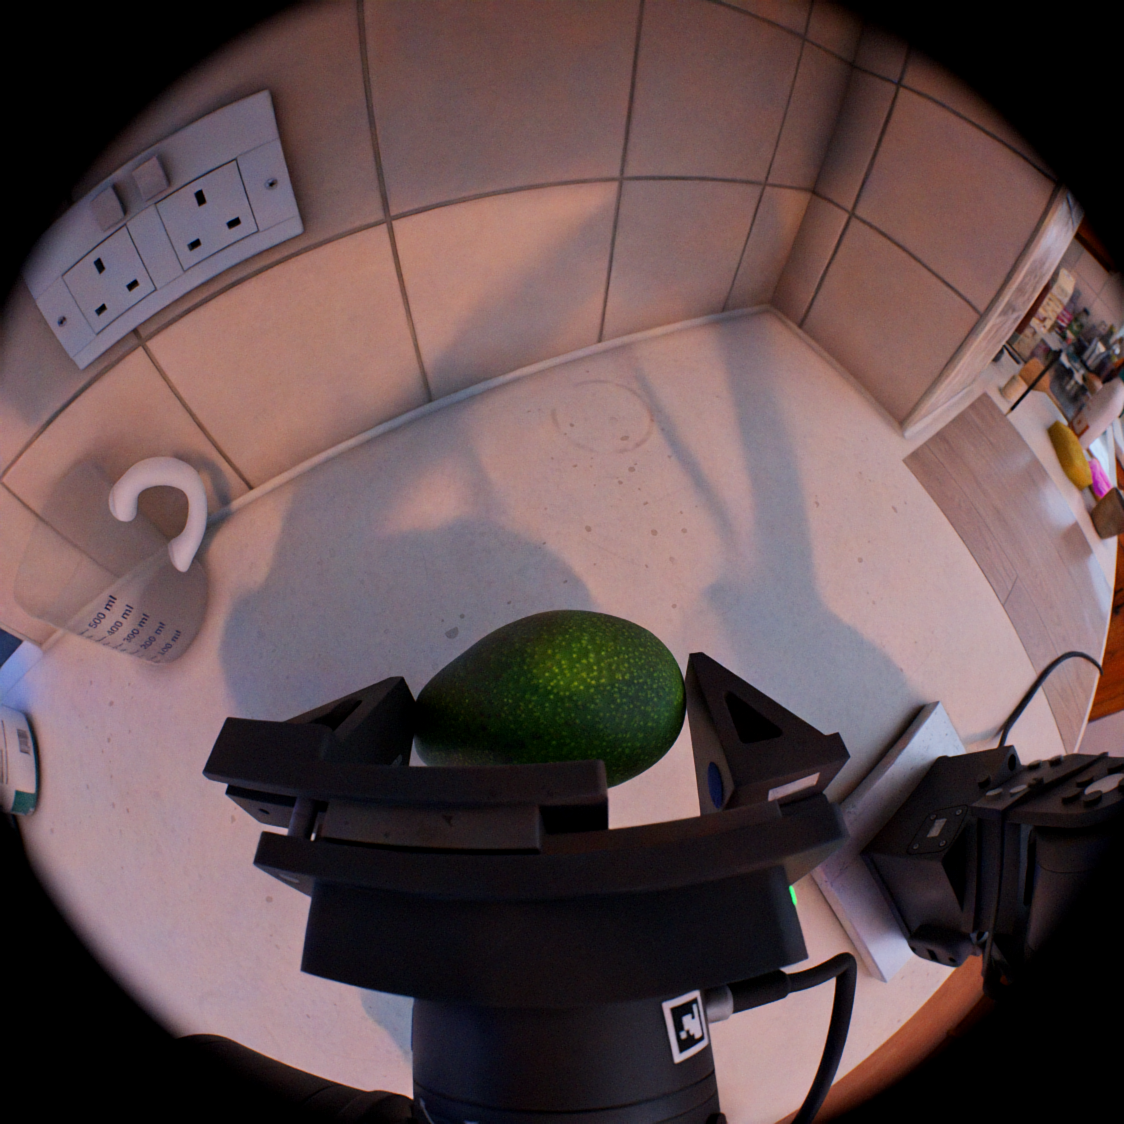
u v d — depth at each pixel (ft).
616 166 0.680
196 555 0.829
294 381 0.752
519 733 0.334
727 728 0.331
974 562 0.940
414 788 0.222
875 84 0.463
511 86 0.445
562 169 0.646
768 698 0.351
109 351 0.413
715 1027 0.466
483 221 0.683
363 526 0.886
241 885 0.533
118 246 0.283
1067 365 2.154
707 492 0.967
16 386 0.273
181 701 0.679
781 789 0.299
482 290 0.828
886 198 0.725
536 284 0.883
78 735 0.578
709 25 0.377
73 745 0.561
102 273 0.292
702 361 1.176
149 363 0.495
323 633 0.779
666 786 0.696
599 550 0.889
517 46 0.371
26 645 0.632
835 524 0.954
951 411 1.244
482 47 0.354
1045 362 1.861
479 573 0.854
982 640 0.833
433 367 0.939
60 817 0.451
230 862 0.551
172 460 0.570
